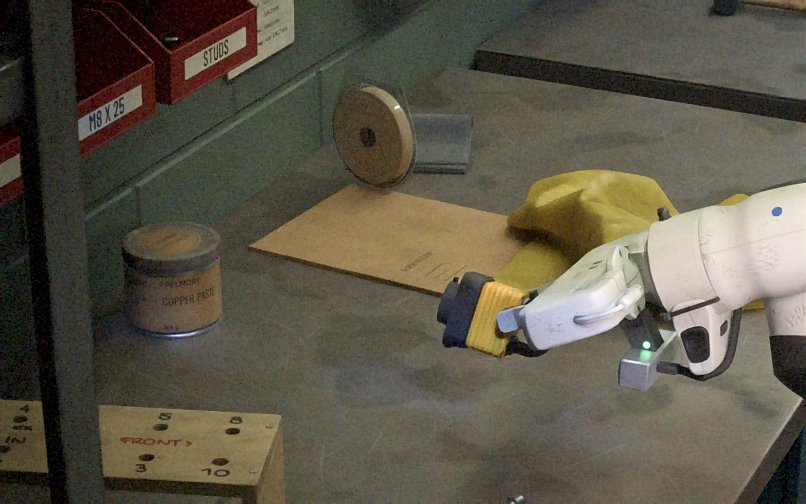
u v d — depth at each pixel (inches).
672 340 72.05
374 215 91.39
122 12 69.90
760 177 97.36
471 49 113.83
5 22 70.46
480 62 113.32
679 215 69.33
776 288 67.78
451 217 91.45
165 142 85.64
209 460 61.88
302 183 94.88
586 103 105.61
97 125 66.49
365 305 83.57
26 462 61.32
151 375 77.53
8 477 60.98
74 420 45.90
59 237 44.00
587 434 74.65
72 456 46.09
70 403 45.62
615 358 80.11
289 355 79.40
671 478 72.04
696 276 68.01
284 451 72.77
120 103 67.52
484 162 97.88
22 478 60.98
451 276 85.93
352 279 85.74
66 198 43.97
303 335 80.97
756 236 67.16
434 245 88.69
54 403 47.07
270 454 62.85
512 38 114.66
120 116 67.69
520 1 119.07
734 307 68.97
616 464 72.78
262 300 83.67
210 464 61.67
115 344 79.72
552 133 101.60
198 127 87.95
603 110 104.76
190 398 76.01
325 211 91.62
